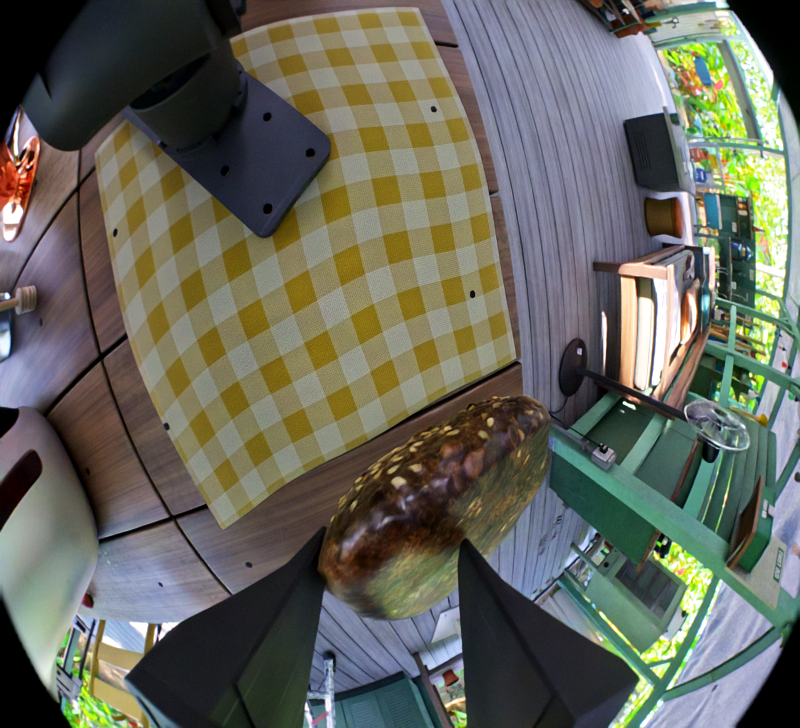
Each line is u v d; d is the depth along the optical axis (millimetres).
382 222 167
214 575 179
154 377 131
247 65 101
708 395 1207
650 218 1438
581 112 1033
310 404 178
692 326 1261
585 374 1295
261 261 146
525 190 1019
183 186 112
